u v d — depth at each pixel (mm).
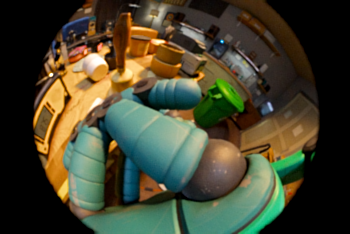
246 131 1719
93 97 124
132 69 220
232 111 921
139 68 235
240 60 1286
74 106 90
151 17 1396
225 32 1064
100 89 141
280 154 484
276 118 928
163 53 196
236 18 661
